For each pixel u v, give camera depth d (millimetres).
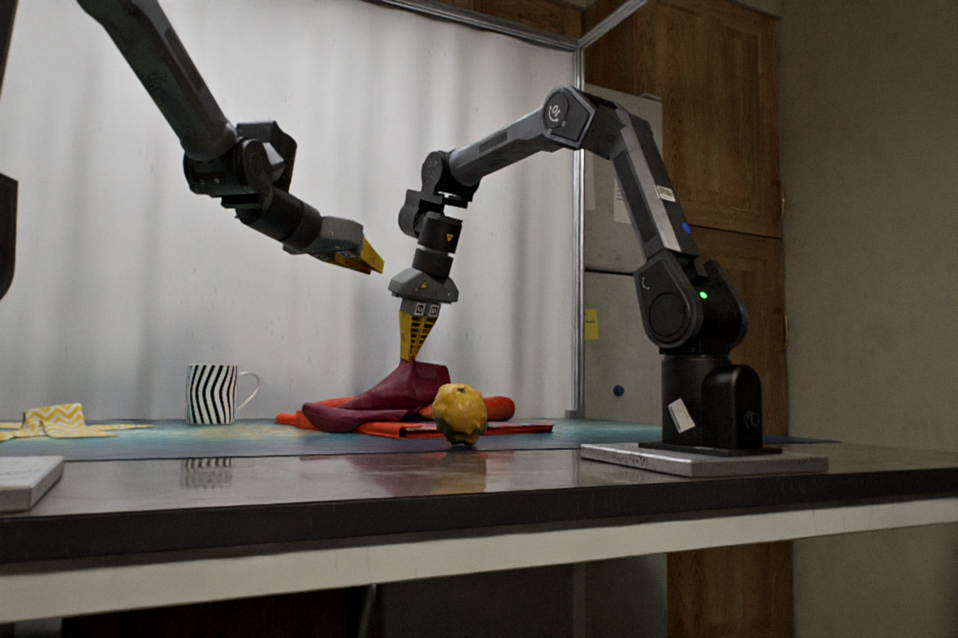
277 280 1346
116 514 370
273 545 411
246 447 729
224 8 1337
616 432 1083
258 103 1354
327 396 1353
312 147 1385
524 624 1584
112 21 583
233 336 1289
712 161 2182
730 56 2258
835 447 881
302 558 417
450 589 1511
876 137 2039
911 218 1932
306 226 839
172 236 1253
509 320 1528
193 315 1270
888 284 1979
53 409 921
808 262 2219
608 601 1690
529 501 474
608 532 510
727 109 2231
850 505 620
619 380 1760
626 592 1715
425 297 1036
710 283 692
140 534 373
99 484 463
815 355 2175
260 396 1315
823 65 2215
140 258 1244
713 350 642
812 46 2257
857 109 2100
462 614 1519
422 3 1478
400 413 951
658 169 719
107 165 1222
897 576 1904
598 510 496
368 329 1416
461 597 1521
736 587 2076
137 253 1242
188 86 644
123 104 1245
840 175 2137
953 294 1820
